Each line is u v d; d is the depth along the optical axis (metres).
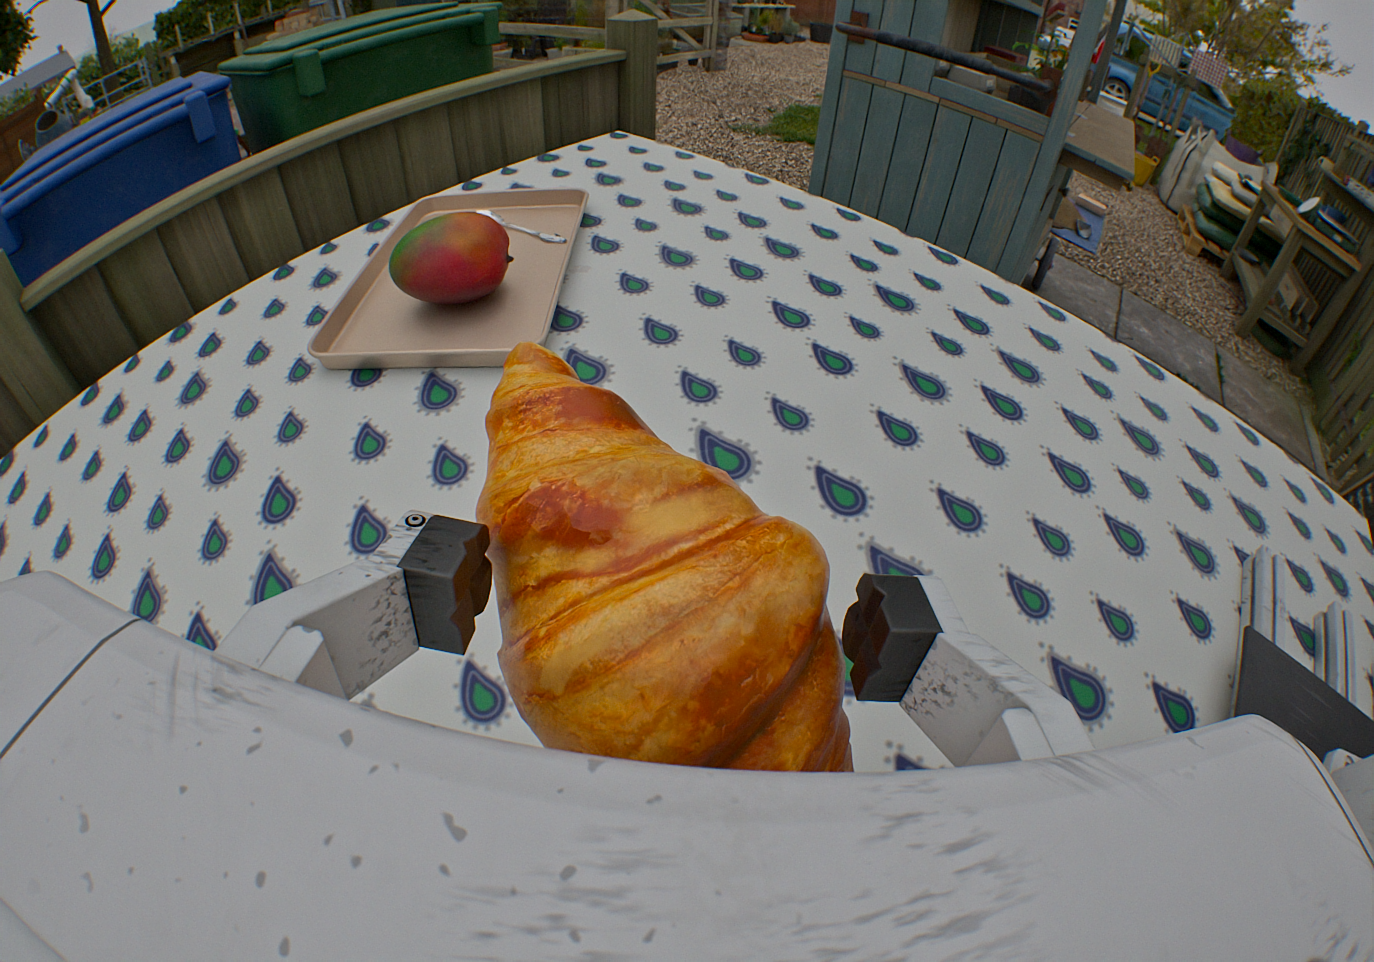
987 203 1.195
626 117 1.031
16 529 0.273
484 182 0.733
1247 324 2.174
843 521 0.367
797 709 0.085
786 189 0.748
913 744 0.264
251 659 0.052
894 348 0.503
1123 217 3.224
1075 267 2.466
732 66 5.108
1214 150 3.114
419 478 0.370
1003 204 1.169
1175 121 3.665
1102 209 3.067
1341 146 1.977
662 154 0.823
